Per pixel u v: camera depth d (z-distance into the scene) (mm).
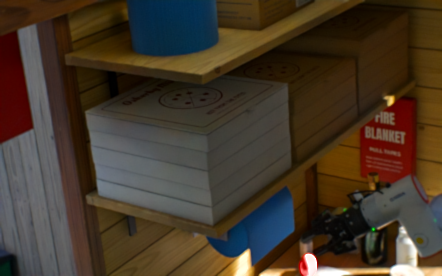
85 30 1880
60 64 1833
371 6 2527
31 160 3258
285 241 2814
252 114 1813
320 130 2088
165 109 1827
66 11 1785
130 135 1801
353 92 2215
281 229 2387
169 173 1775
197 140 1697
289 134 1966
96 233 2014
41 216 3347
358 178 2772
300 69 2148
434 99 2513
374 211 1975
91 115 1848
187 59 1713
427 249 1957
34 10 1711
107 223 2044
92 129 1862
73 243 2029
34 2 1707
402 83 2482
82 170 1940
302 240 2056
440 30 2427
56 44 1817
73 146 1905
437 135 2549
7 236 3537
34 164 3256
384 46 2336
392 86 2424
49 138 3147
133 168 1834
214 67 1647
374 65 2300
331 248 2064
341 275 2585
